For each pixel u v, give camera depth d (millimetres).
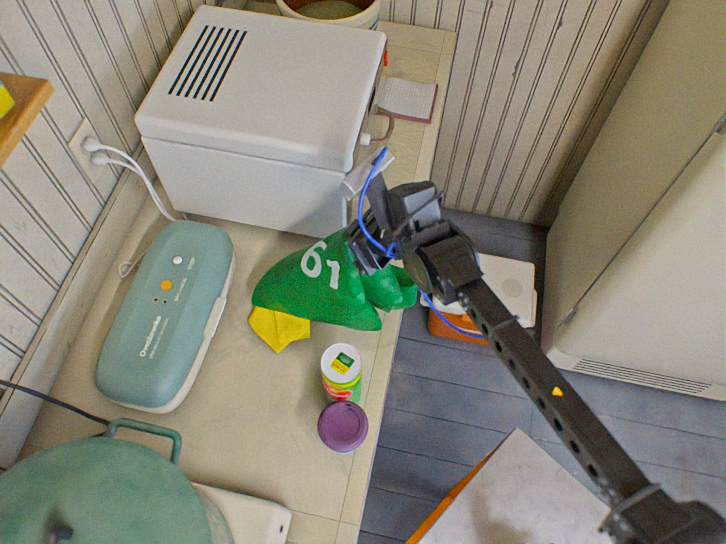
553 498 1002
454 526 976
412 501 1792
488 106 1849
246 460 982
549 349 1894
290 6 1351
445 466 1848
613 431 1914
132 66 1130
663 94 1294
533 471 1025
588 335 1637
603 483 513
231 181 1078
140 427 734
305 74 1039
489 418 1930
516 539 967
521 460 1034
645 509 473
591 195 1723
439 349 2053
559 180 2079
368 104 1018
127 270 1166
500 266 1920
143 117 980
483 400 1961
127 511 630
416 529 1751
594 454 521
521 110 1833
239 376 1058
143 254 1174
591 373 1966
